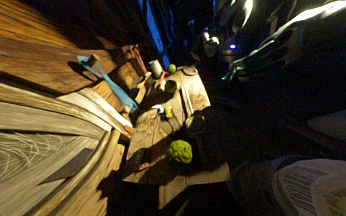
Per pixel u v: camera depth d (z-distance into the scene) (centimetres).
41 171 19.5
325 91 101.8
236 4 33.1
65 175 21.0
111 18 46.2
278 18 23.9
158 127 45.2
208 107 44.5
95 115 28.5
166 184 27.0
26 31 27.7
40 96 20.8
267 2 51.5
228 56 75.8
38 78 20.0
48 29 30.6
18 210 18.7
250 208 34.4
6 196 18.1
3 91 19.1
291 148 73.1
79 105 24.5
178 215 65.7
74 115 23.4
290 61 23.2
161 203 67.1
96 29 43.0
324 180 14.0
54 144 21.1
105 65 33.0
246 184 32.1
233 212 59.1
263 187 23.0
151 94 70.8
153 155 36.1
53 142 21.0
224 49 73.2
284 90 116.4
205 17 962.2
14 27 26.9
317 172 14.9
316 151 70.7
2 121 18.3
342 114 52.6
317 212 12.8
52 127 20.6
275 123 72.3
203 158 26.7
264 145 80.0
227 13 56.4
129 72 64.8
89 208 29.3
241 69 30.8
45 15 31.6
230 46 67.4
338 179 13.9
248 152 82.1
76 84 23.6
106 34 47.1
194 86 60.0
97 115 29.0
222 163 26.7
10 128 18.5
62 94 22.6
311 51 111.8
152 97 67.0
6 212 18.3
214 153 29.9
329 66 124.0
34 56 20.8
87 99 26.5
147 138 43.0
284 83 125.0
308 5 281.0
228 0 56.2
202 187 75.4
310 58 114.6
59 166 20.7
